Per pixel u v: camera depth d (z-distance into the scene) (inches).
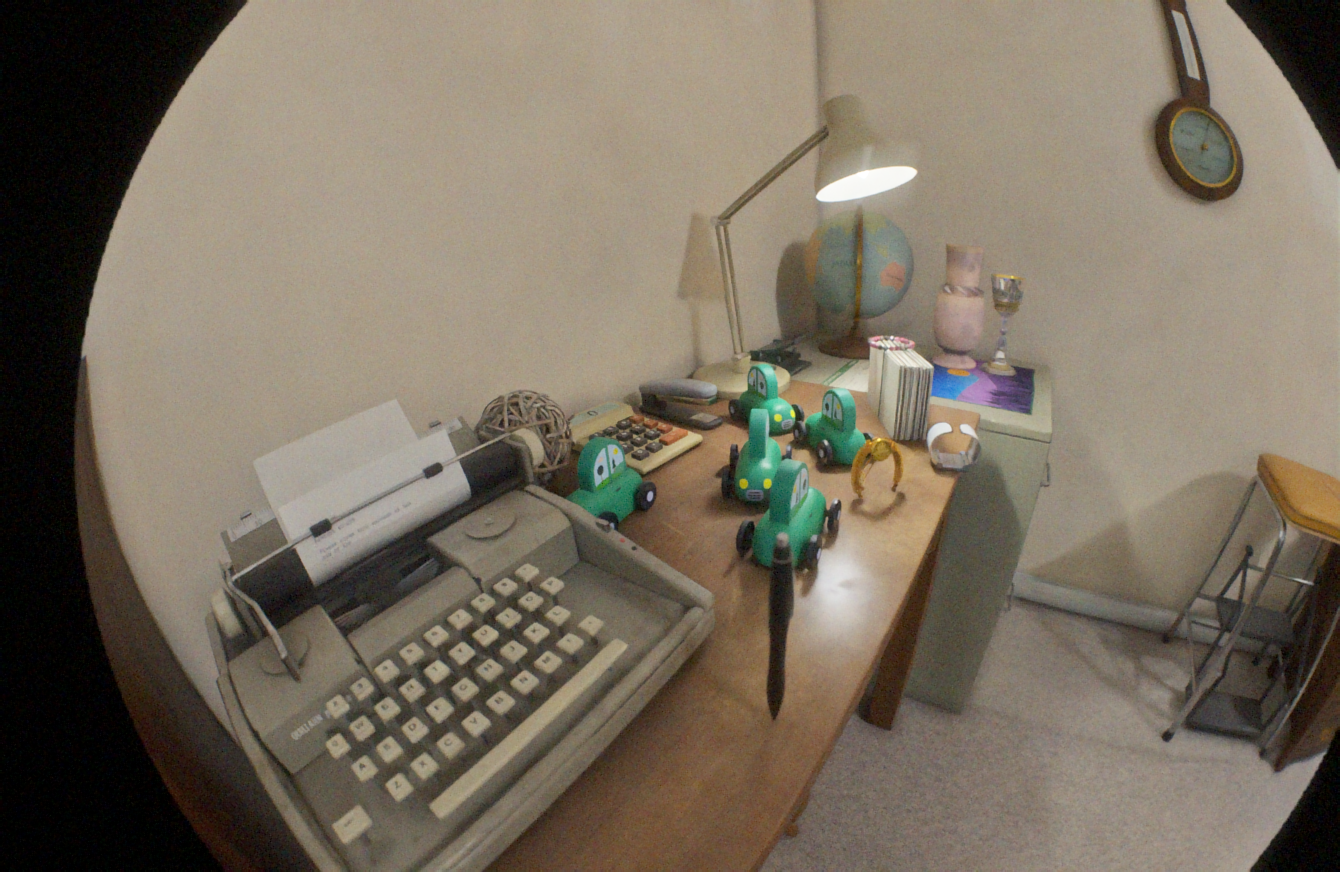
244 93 8.71
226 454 12.74
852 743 38.94
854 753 38.00
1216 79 21.98
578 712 10.24
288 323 14.21
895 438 25.71
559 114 22.22
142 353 8.48
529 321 24.43
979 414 29.12
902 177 24.31
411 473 13.46
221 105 7.91
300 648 8.54
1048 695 40.65
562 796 9.31
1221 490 36.87
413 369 19.56
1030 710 39.49
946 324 39.29
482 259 21.20
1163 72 25.77
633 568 14.01
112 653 3.15
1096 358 40.95
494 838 7.35
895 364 24.85
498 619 11.20
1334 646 19.33
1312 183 18.37
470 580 11.86
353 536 11.74
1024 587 52.78
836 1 39.12
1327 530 19.85
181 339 10.16
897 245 38.61
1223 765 26.34
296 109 11.33
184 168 7.67
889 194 45.80
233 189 10.36
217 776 7.47
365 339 17.30
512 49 18.51
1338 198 14.89
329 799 6.95
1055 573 50.65
